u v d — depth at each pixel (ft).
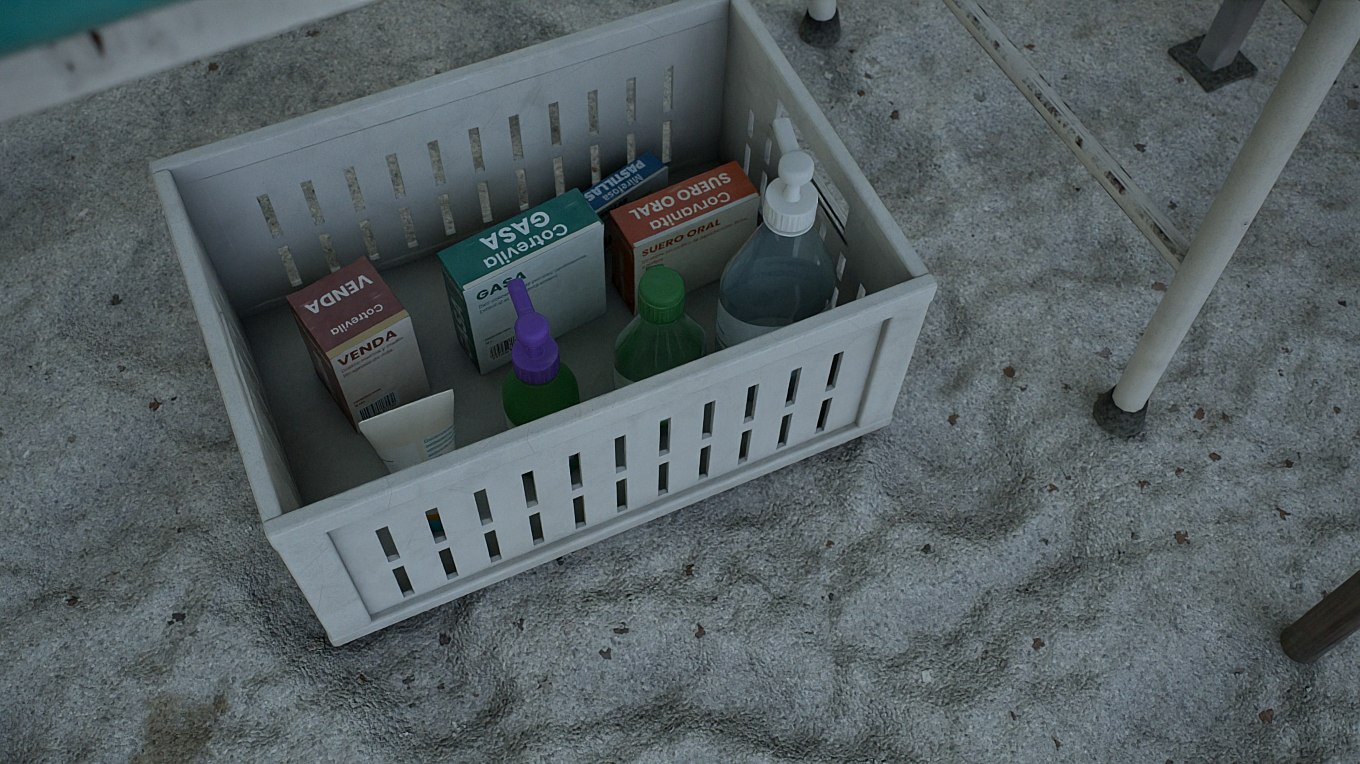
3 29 0.740
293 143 2.933
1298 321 3.494
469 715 2.896
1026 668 2.982
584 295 3.259
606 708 2.912
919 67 3.939
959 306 3.493
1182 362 3.419
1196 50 3.976
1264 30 4.055
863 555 3.116
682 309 2.811
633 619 3.020
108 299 3.440
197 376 3.326
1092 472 3.241
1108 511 3.191
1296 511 3.203
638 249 3.139
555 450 2.650
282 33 3.949
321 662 2.949
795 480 3.210
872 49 3.971
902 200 3.675
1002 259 3.577
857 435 3.216
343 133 2.974
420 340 3.328
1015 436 3.293
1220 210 2.524
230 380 2.568
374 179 3.145
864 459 3.246
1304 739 2.910
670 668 2.962
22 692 2.899
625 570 3.079
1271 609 3.064
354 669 2.943
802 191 2.705
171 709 2.888
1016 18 4.056
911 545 3.132
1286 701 2.948
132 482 3.169
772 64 3.050
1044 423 3.314
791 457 3.152
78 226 3.560
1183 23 4.062
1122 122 3.845
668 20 3.125
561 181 3.675
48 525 3.106
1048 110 2.963
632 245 3.132
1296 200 3.708
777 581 3.077
